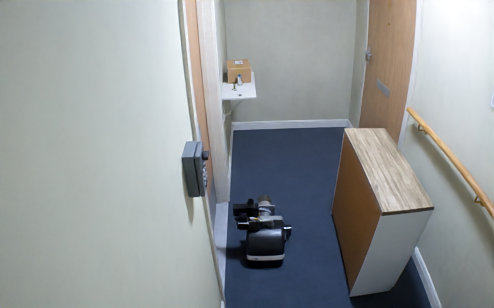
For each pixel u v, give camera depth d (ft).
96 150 1.230
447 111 4.980
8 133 0.648
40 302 0.683
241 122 11.831
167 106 2.485
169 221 2.388
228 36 10.080
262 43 10.217
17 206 0.671
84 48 1.088
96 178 1.217
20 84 0.694
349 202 6.141
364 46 9.078
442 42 4.794
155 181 2.091
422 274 5.665
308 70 10.730
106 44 1.300
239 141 11.248
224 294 5.982
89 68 1.149
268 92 11.204
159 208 2.143
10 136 0.657
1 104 0.611
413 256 6.231
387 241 4.671
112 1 1.309
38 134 0.803
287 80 10.948
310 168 9.665
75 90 1.042
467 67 4.110
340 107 11.499
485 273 3.459
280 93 11.223
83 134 1.115
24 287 0.626
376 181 4.917
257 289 6.065
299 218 7.836
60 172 0.931
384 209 4.329
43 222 0.796
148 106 1.985
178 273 2.512
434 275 5.198
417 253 6.056
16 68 0.665
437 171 5.464
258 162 10.078
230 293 6.001
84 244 1.049
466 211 4.331
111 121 1.396
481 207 3.872
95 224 1.167
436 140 5.051
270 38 10.118
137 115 1.771
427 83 5.662
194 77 5.613
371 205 4.807
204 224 4.173
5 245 0.586
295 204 8.302
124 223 1.487
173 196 2.575
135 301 1.475
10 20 0.595
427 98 5.738
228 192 8.356
